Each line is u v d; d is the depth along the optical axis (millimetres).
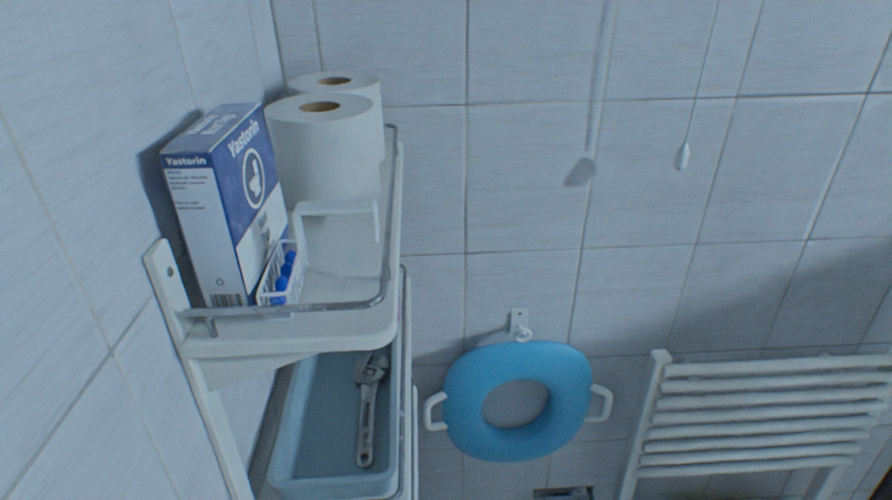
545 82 725
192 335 369
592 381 977
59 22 263
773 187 832
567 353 928
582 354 944
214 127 364
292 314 380
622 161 794
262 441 555
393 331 380
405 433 574
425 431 1087
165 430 352
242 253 367
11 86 230
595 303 935
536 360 924
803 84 748
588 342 983
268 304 395
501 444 1055
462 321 939
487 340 967
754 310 965
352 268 443
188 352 364
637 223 852
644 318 959
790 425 1004
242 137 372
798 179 827
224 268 365
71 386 261
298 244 385
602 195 822
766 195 839
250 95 560
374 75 643
